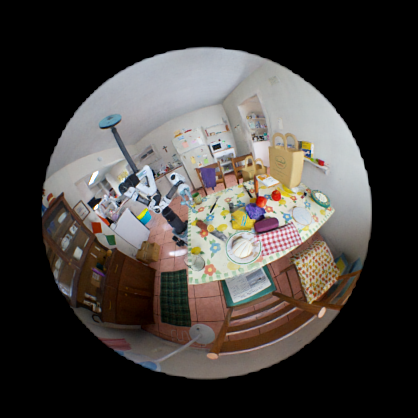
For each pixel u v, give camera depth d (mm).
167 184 2630
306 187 494
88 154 470
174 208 2542
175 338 376
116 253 729
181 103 1020
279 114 513
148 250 1517
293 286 496
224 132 2088
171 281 1084
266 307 244
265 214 526
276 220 424
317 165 391
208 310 681
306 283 243
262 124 1913
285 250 328
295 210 426
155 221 2459
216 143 2137
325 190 454
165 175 2513
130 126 896
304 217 363
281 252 333
